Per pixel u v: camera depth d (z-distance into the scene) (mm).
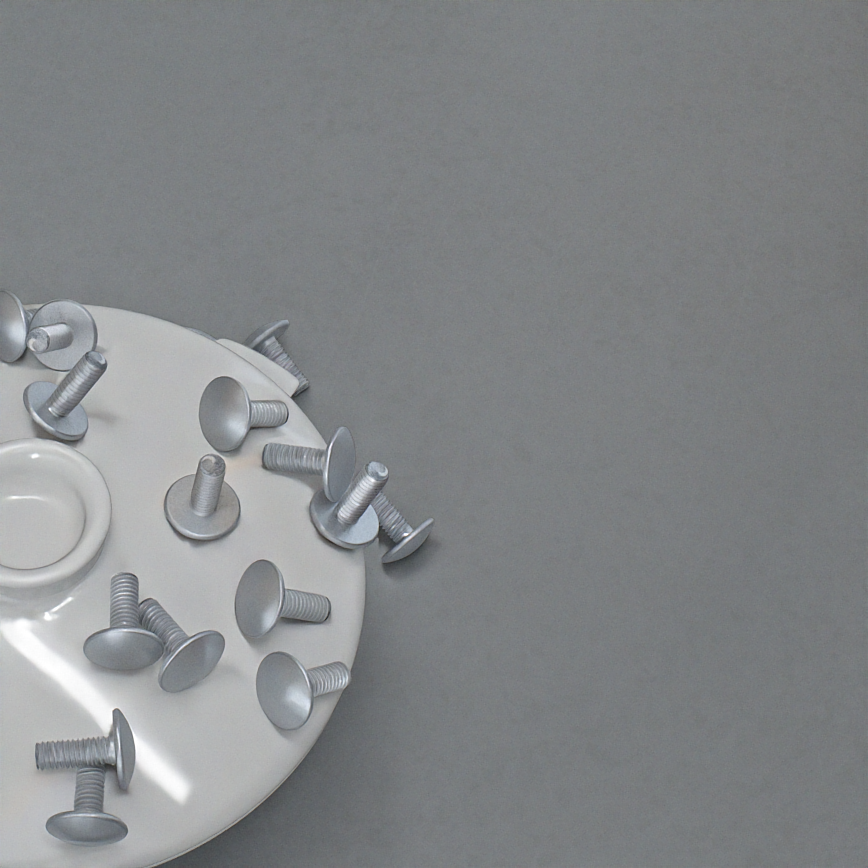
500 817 493
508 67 632
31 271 596
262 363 525
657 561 532
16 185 614
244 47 642
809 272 583
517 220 599
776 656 514
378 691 515
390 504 532
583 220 598
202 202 608
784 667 512
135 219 605
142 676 440
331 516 464
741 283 582
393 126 621
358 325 580
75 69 640
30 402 468
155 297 589
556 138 616
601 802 494
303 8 650
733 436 553
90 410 479
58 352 487
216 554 456
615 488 546
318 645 450
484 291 585
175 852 429
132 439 473
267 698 436
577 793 496
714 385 563
